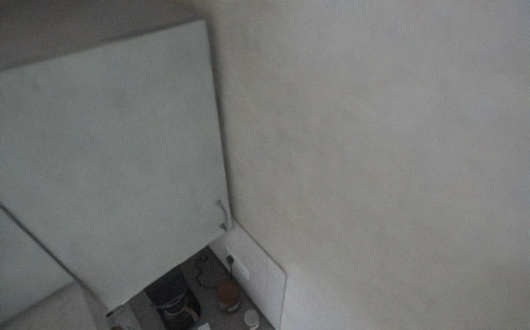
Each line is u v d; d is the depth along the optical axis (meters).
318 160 0.536
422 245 0.439
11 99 0.430
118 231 0.711
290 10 0.424
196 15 0.572
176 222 0.842
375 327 0.658
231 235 1.183
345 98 0.422
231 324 1.357
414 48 0.317
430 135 0.349
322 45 0.410
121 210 0.682
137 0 0.631
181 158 0.720
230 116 0.724
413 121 0.358
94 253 0.698
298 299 0.955
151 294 1.140
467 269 0.397
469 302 0.421
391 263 0.513
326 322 0.863
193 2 0.613
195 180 0.799
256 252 1.038
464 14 0.270
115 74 0.509
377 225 0.495
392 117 0.377
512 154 0.293
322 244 0.668
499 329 0.403
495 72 0.272
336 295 0.733
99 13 0.570
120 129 0.571
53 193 0.550
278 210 0.762
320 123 0.486
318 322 0.913
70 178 0.557
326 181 0.547
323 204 0.590
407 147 0.381
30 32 0.498
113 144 0.578
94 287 0.761
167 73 0.573
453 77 0.301
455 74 0.299
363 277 0.601
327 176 0.538
